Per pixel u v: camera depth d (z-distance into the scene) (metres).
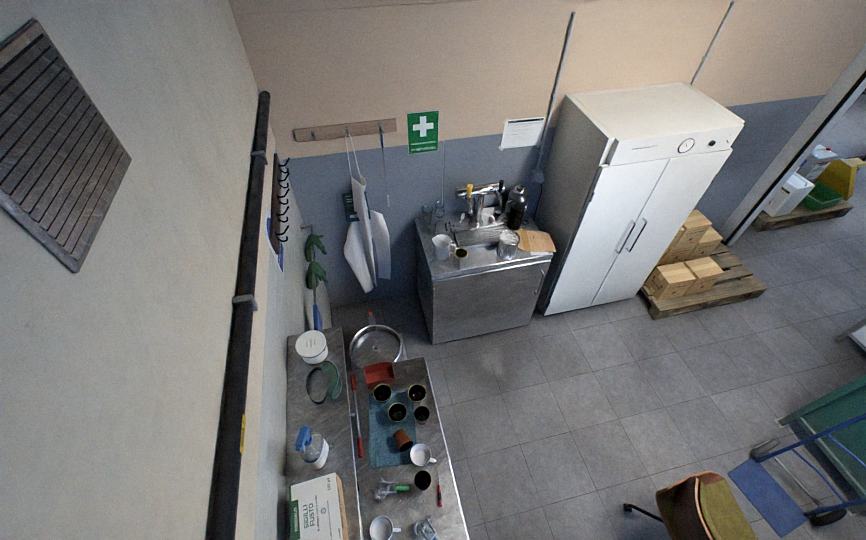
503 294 2.949
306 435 1.223
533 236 2.839
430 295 2.846
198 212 1.030
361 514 1.755
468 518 2.499
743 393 3.071
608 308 3.593
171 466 0.717
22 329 0.469
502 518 2.501
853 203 4.641
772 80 2.806
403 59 2.103
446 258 2.678
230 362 1.035
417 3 1.923
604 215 2.567
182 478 0.745
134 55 0.843
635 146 2.178
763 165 3.507
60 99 0.583
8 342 0.448
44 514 0.455
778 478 2.674
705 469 2.706
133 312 0.685
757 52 2.599
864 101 6.375
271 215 1.814
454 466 2.699
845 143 5.520
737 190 3.695
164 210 0.855
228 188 1.301
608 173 2.284
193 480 0.782
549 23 2.142
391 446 1.943
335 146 2.388
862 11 2.554
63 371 0.517
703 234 3.532
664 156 2.292
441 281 2.644
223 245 1.166
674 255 3.683
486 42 2.139
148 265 0.756
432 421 2.030
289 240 2.166
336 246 3.013
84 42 0.681
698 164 2.411
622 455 2.759
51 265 0.527
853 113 6.103
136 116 0.808
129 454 0.613
